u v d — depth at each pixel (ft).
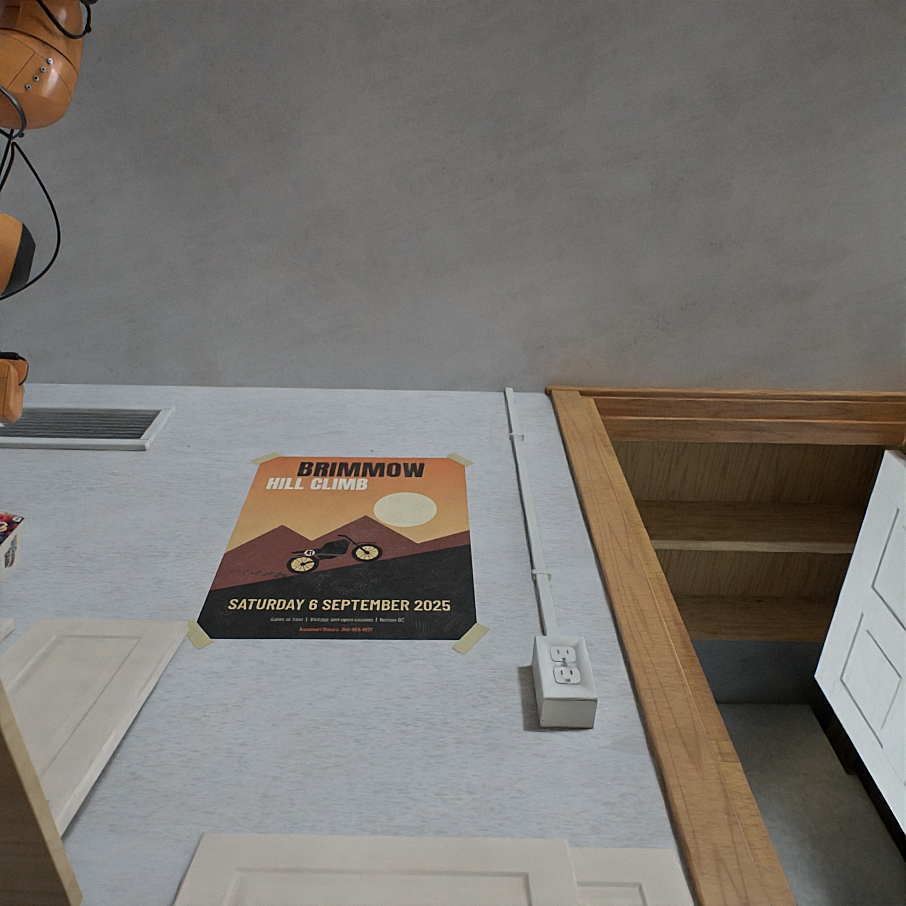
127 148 5.375
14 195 5.542
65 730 2.908
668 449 8.010
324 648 3.633
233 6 4.938
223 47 5.056
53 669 3.284
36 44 3.021
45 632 3.569
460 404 6.070
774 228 5.615
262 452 5.321
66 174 5.466
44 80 3.049
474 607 3.907
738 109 5.218
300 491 4.870
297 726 3.221
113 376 6.254
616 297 5.886
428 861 2.541
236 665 3.525
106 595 3.947
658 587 4.080
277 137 5.331
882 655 6.517
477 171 5.433
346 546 4.355
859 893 6.835
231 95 5.200
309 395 6.173
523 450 5.315
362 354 6.139
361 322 6.004
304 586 4.033
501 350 6.112
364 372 6.218
